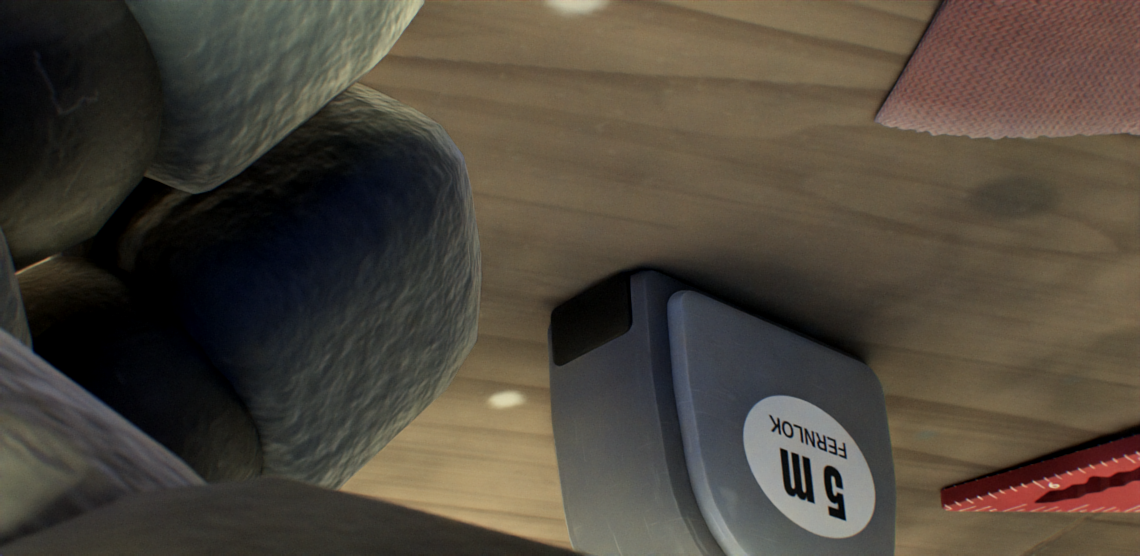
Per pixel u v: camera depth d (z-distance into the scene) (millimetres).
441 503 491
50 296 77
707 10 313
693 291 386
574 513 381
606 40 319
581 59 323
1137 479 488
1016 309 414
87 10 64
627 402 376
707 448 369
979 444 478
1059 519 529
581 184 358
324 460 83
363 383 83
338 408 83
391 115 85
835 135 348
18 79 62
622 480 373
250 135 71
